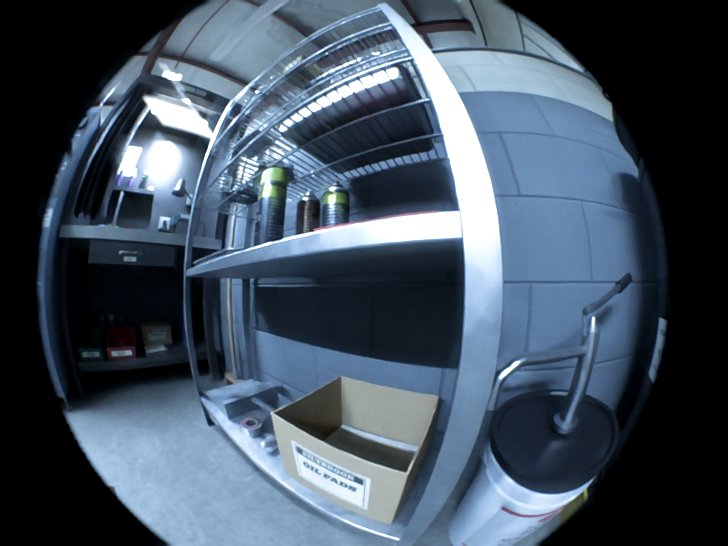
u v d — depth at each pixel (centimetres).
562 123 18.6
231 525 14.3
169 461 25.7
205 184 136.0
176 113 66.7
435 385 43.2
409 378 46.9
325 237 19.8
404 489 17.6
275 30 89.1
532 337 31.3
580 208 22.3
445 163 42.0
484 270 12.0
